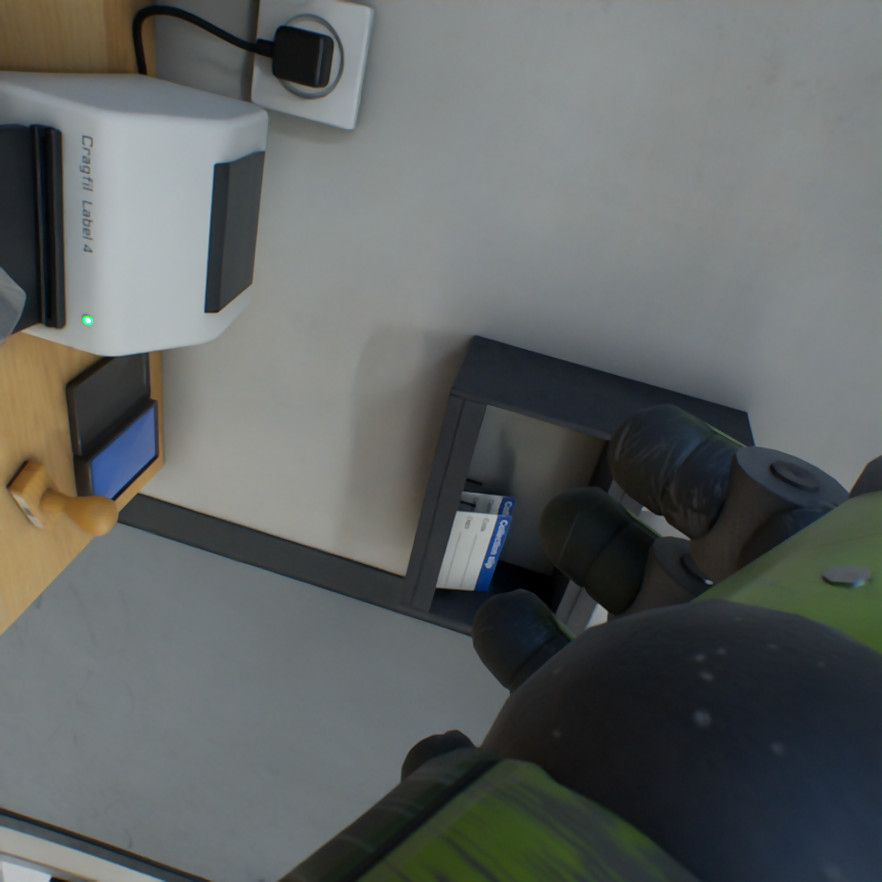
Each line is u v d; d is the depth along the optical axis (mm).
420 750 107
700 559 91
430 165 571
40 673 1108
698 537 92
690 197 540
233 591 899
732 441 94
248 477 792
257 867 1285
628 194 549
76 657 1060
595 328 610
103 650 1034
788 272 552
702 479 90
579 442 672
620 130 527
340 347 678
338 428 728
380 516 778
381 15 523
